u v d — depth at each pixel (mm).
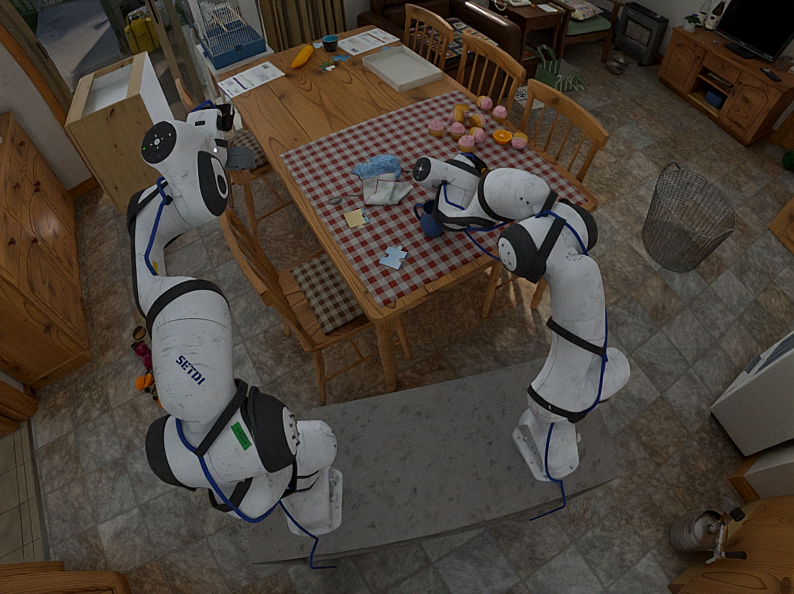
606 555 1507
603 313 824
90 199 2758
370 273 1357
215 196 672
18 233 1688
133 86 2015
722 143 2855
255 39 2328
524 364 1331
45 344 1814
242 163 808
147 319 553
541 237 824
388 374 1772
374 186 1534
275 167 1640
